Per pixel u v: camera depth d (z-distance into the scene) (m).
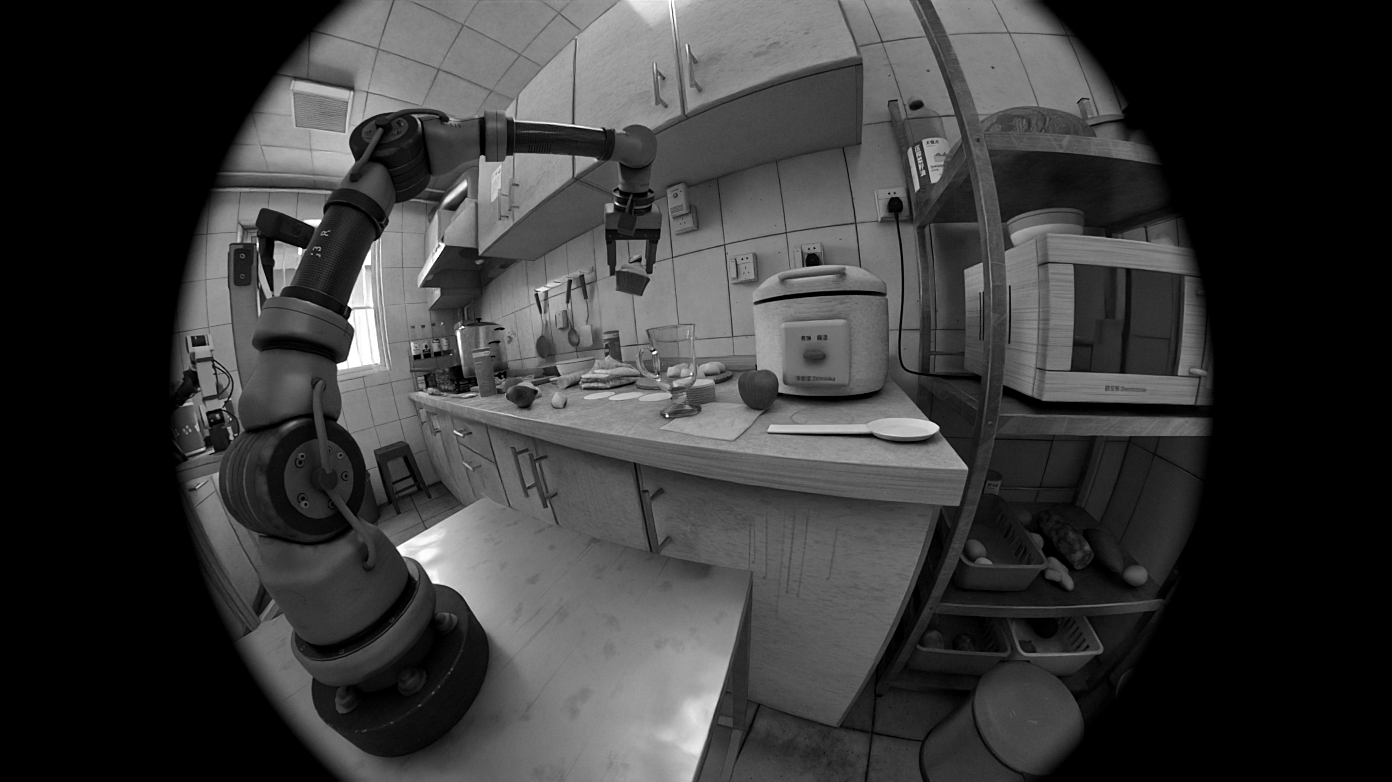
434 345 1.716
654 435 0.366
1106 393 0.184
